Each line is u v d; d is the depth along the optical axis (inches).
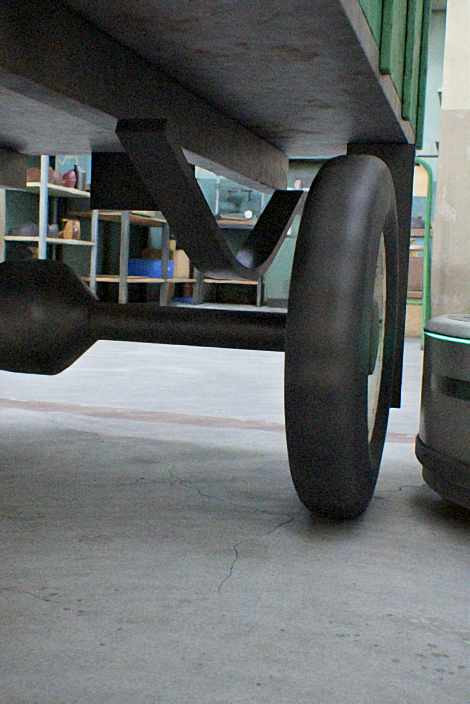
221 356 124.90
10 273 48.16
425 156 226.34
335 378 36.53
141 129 32.84
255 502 47.00
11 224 215.26
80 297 48.37
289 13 28.53
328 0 27.00
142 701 25.02
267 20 29.43
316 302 36.74
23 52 25.85
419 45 58.24
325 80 38.21
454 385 42.56
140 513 44.00
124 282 233.35
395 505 47.59
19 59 25.66
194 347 137.29
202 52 34.16
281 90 40.70
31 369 48.77
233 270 43.26
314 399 36.97
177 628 30.18
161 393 85.97
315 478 39.16
